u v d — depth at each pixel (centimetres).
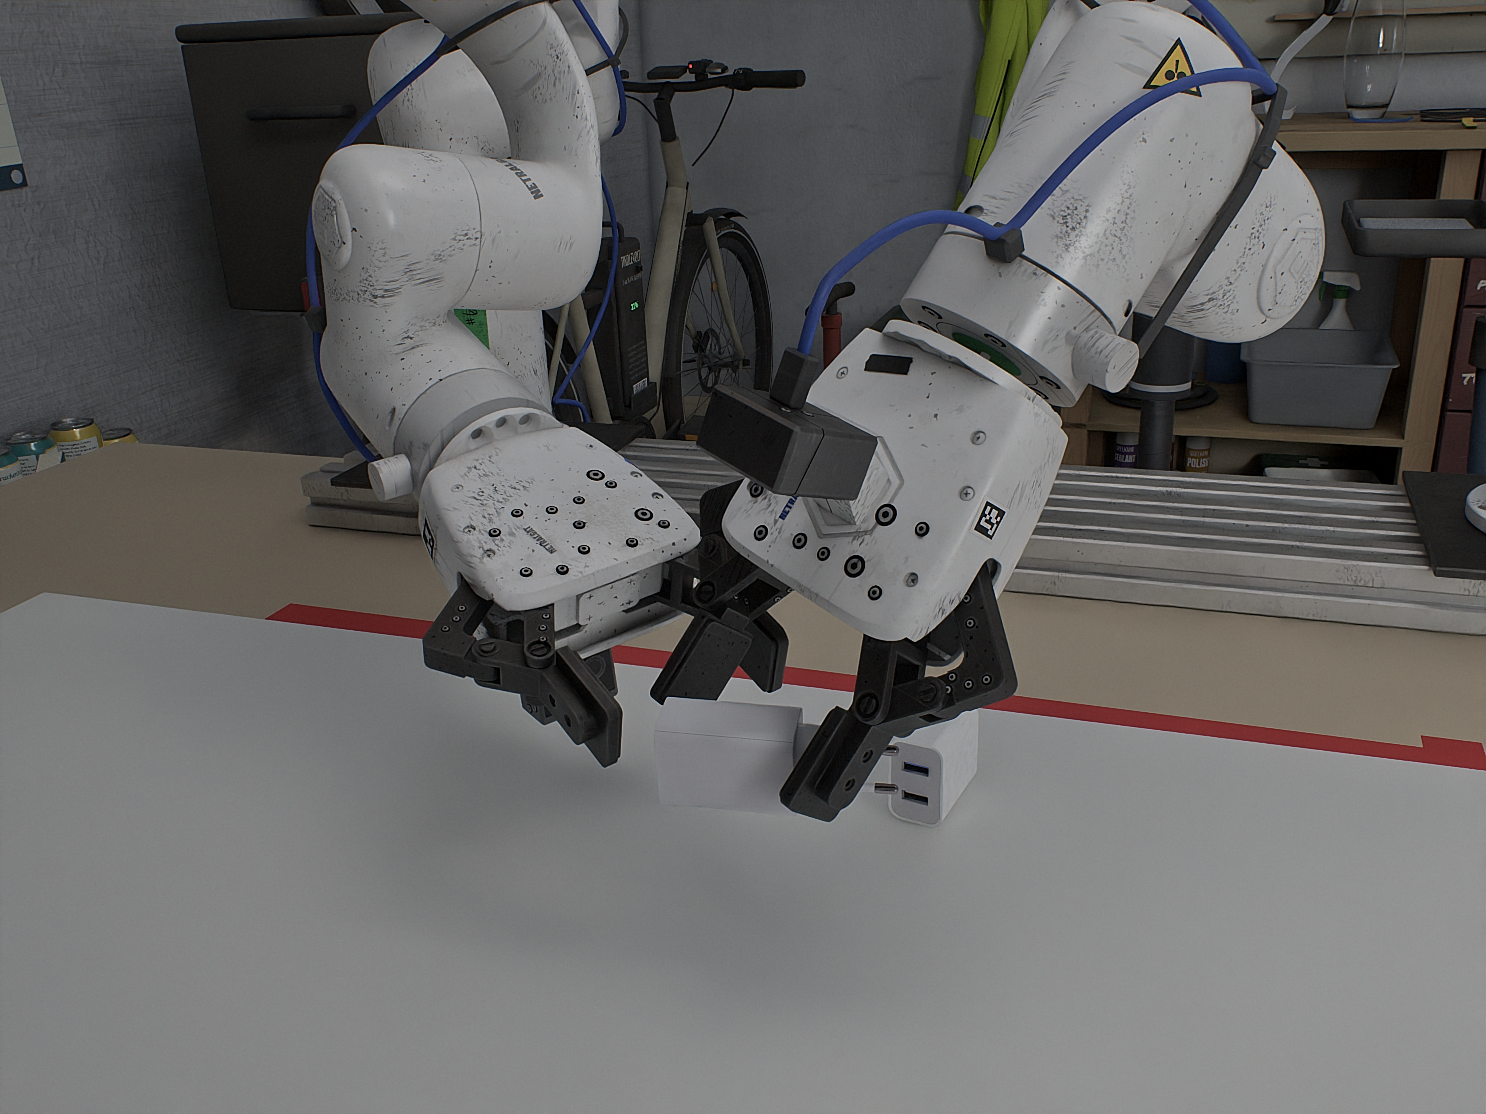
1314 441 276.8
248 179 181.4
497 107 89.7
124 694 76.2
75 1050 48.9
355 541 98.6
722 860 58.3
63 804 65.1
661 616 59.2
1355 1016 47.6
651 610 58.5
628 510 57.0
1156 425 254.6
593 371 257.5
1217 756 64.6
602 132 93.7
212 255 209.1
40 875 59.5
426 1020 49.5
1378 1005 48.1
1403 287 300.6
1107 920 53.3
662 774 49.5
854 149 338.9
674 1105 45.1
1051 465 46.5
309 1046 48.5
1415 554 77.6
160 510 107.3
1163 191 45.6
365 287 60.8
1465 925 52.0
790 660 76.8
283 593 89.7
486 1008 50.0
